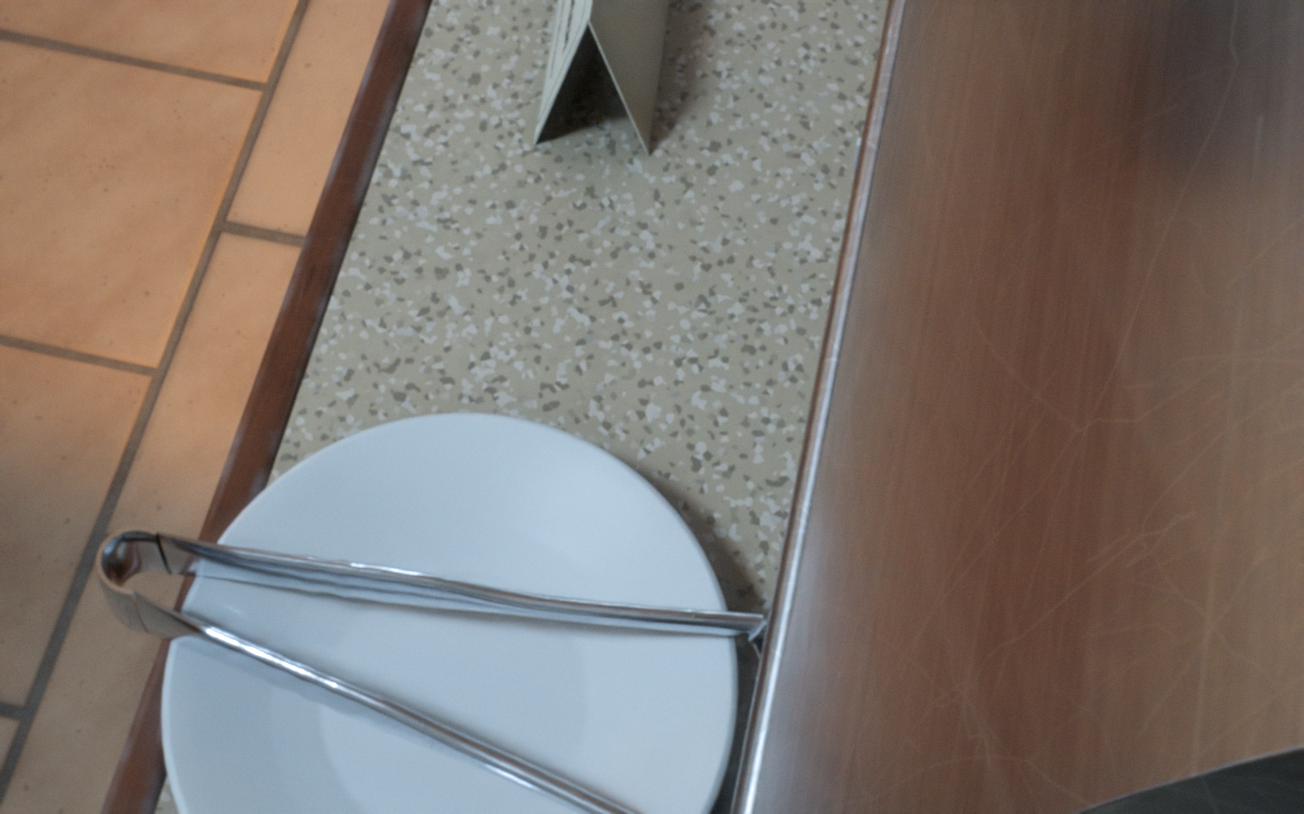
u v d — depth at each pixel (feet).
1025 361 0.598
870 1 2.057
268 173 5.680
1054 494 0.553
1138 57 0.612
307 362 1.847
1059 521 0.545
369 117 1.980
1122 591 0.507
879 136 0.967
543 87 1.983
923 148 0.772
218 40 5.922
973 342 0.639
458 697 1.652
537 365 1.838
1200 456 0.503
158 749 1.653
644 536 1.686
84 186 5.655
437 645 1.675
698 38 2.032
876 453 0.697
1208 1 0.590
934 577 0.601
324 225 1.916
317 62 5.881
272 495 1.693
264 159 5.705
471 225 1.916
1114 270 0.573
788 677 0.747
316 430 1.804
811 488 0.872
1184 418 0.515
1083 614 0.517
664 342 1.851
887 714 0.597
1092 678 0.502
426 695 1.652
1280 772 0.445
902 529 0.640
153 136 5.744
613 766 1.611
